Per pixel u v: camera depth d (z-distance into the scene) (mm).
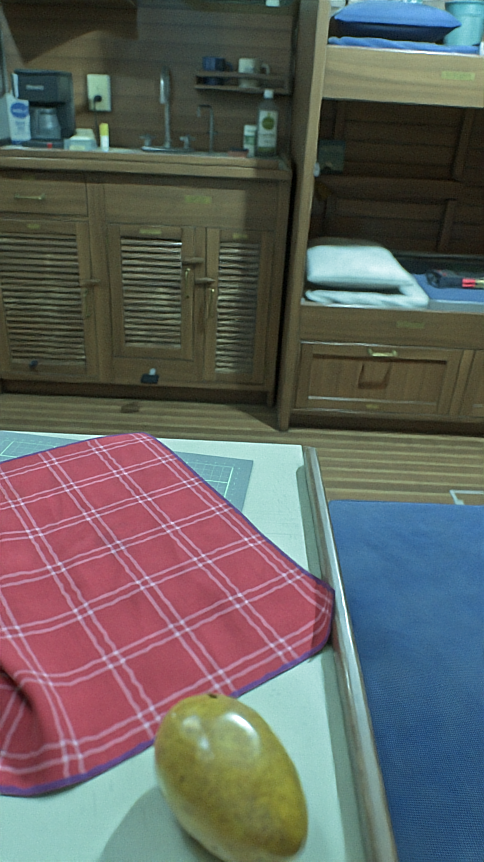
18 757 351
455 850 555
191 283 2162
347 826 327
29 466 622
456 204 2531
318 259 2110
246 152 2267
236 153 2252
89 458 642
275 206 2028
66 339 2278
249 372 2333
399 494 1927
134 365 2323
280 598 477
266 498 599
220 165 1945
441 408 2216
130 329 2261
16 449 653
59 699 377
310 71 1733
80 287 2176
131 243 2099
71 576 483
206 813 285
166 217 2051
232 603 468
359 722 360
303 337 2089
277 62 2301
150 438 691
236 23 2239
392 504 1046
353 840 321
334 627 431
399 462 2103
